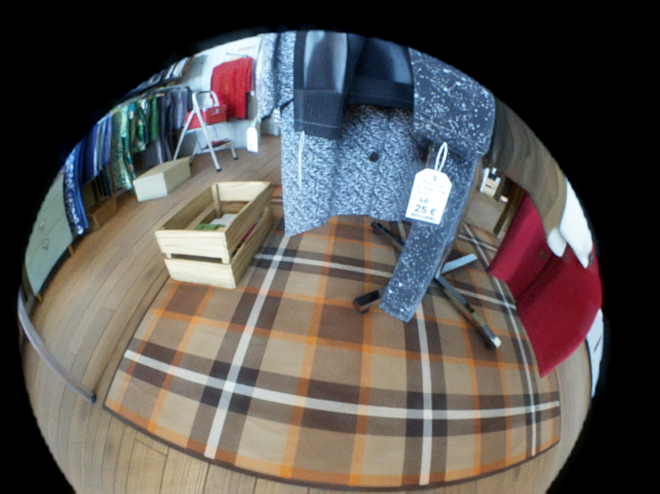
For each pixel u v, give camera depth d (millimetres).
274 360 624
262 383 583
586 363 598
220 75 1134
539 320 338
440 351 661
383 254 929
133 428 462
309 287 789
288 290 777
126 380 539
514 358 646
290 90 236
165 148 1545
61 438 324
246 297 751
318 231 1001
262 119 365
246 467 450
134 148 1171
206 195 841
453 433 503
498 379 597
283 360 625
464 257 919
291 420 529
